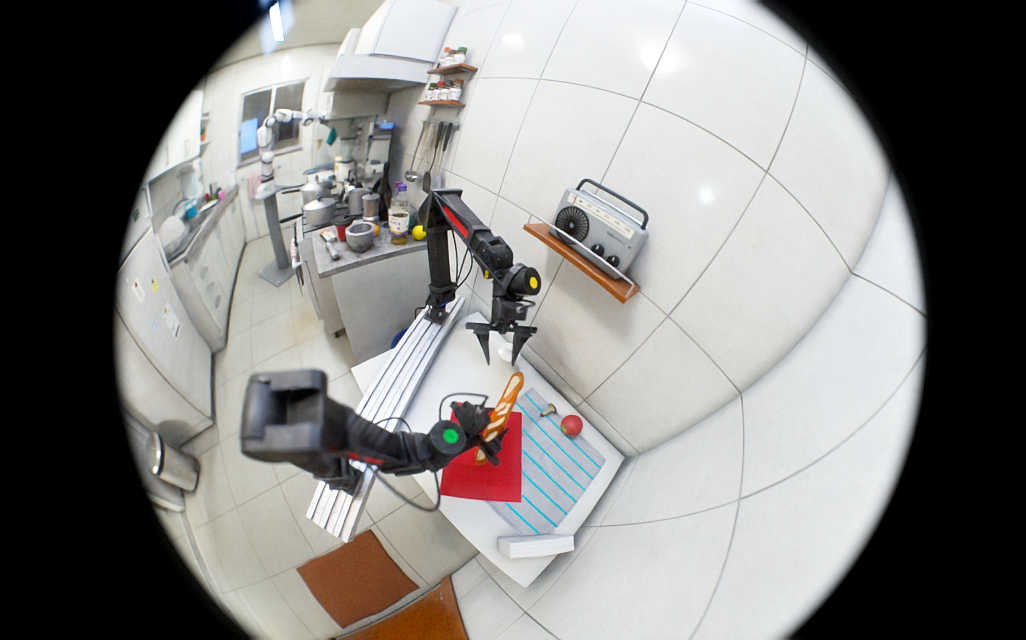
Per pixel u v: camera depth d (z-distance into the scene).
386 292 0.954
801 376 0.200
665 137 0.304
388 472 0.306
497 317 0.513
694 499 0.277
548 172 0.521
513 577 0.358
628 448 0.681
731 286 0.340
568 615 0.200
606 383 0.658
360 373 0.600
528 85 0.414
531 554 0.334
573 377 0.742
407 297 1.079
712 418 0.431
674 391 0.511
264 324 1.131
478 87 0.503
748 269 0.301
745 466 0.222
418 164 0.883
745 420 0.304
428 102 0.578
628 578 0.218
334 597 0.339
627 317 0.543
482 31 0.347
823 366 0.149
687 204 0.345
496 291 0.519
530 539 0.383
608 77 0.292
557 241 0.494
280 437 0.116
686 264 0.397
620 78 0.279
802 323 0.231
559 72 0.346
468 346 0.814
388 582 0.553
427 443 0.334
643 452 0.641
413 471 0.322
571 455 0.649
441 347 0.772
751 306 0.318
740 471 0.226
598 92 0.330
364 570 0.548
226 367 0.755
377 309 0.974
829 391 0.117
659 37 0.148
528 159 0.539
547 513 0.506
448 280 0.691
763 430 0.235
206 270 0.537
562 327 0.698
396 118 0.871
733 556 0.108
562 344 0.723
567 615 0.201
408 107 0.768
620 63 0.252
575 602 0.229
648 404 0.579
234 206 0.952
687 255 0.389
